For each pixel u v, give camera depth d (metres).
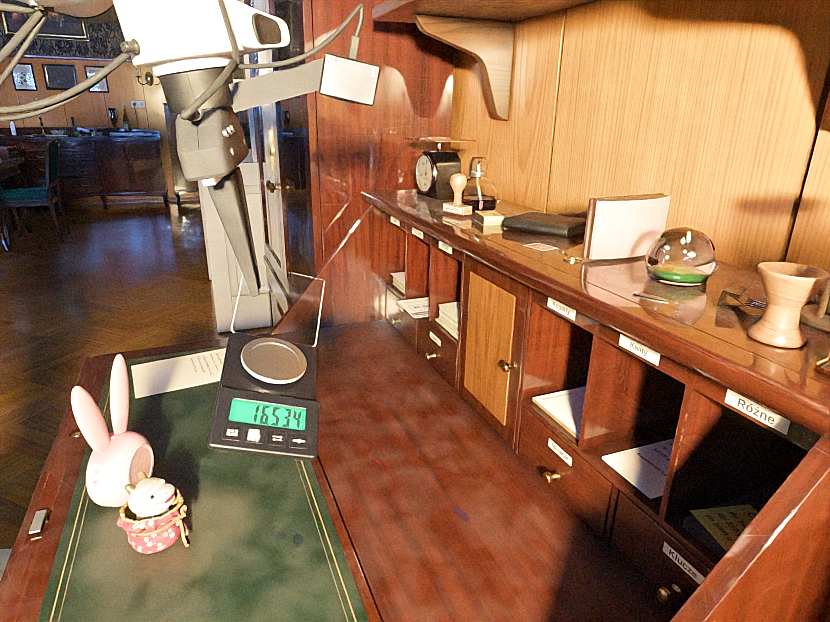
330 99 1.223
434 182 1.134
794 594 0.400
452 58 1.298
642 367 0.671
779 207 0.639
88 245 5.180
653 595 0.590
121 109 7.174
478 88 1.252
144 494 0.618
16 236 5.489
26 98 6.761
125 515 0.639
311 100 1.209
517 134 1.126
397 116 1.293
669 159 0.778
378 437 0.868
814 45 0.585
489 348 0.866
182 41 0.401
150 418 0.913
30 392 2.504
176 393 0.994
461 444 0.853
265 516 0.696
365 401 0.975
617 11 0.837
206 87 0.430
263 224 2.254
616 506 0.633
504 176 1.191
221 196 0.463
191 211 6.981
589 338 0.809
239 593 0.585
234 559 0.629
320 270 1.261
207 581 0.599
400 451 0.833
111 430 0.878
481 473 0.785
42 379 2.625
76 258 4.729
